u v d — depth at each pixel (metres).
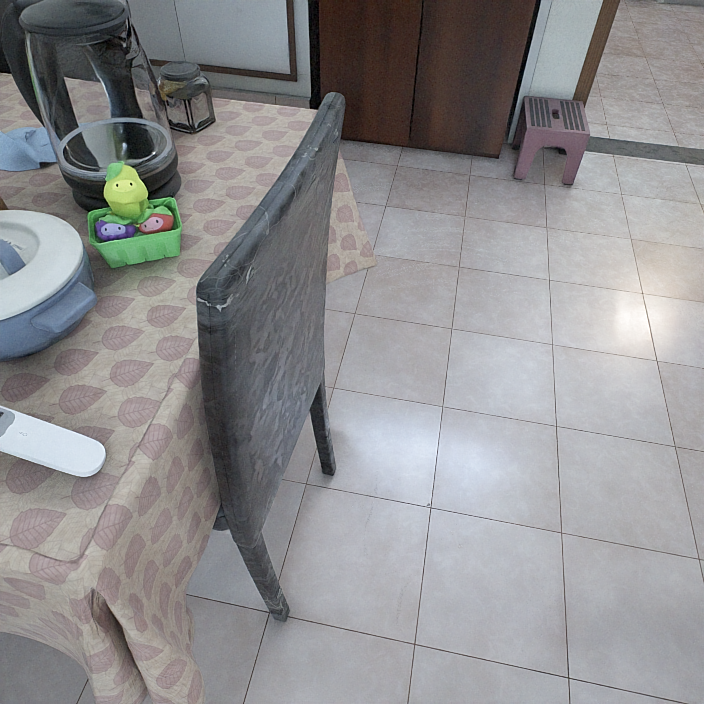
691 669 1.125
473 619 1.177
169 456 0.601
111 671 0.571
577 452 1.456
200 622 1.158
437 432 1.485
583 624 1.176
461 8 2.029
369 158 2.409
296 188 0.574
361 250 1.249
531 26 2.317
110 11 0.679
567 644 1.149
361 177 2.306
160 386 0.616
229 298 0.486
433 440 1.468
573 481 1.399
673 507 1.359
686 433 1.505
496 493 1.371
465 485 1.384
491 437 1.479
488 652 1.135
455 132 2.365
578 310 1.812
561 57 2.246
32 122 1.001
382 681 1.096
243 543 0.877
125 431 0.576
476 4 2.010
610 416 1.535
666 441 1.486
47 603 0.523
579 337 1.732
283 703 1.067
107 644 0.548
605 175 2.369
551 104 2.305
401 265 1.939
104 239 0.717
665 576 1.248
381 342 1.695
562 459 1.441
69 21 0.654
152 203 0.760
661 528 1.323
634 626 1.176
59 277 0.609
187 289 0.721
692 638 1.163
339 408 1.528
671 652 1.145
